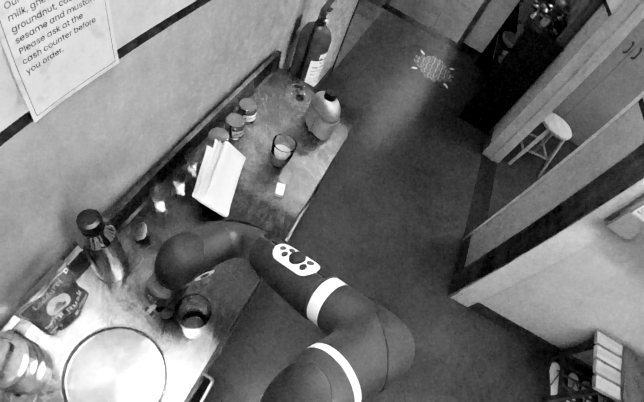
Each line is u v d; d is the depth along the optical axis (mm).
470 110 3150
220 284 1043
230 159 1196
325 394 422
